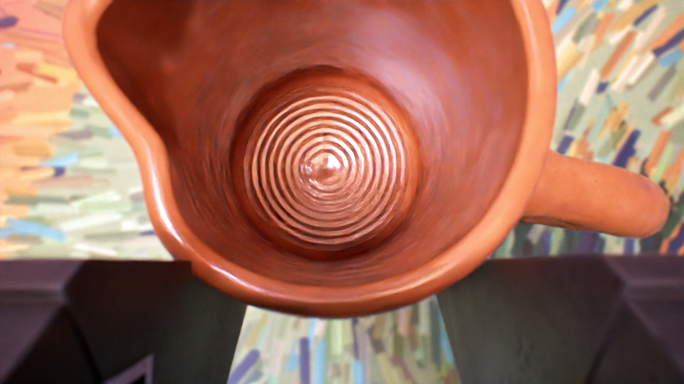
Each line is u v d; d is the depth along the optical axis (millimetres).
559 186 109
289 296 86
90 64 87
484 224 88
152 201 86
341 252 275
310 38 196
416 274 87
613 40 296
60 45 285
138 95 101
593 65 295
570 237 291
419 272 87
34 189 281
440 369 286
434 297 287
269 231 274
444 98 171
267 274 95
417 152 274
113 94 87
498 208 88
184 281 82
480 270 95
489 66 115
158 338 70
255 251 152
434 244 108
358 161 278
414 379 285
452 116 167
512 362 77
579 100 294
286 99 277
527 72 91
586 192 110
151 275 68
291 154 276
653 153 295
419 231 166
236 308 122
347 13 164
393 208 277
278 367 283
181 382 80
